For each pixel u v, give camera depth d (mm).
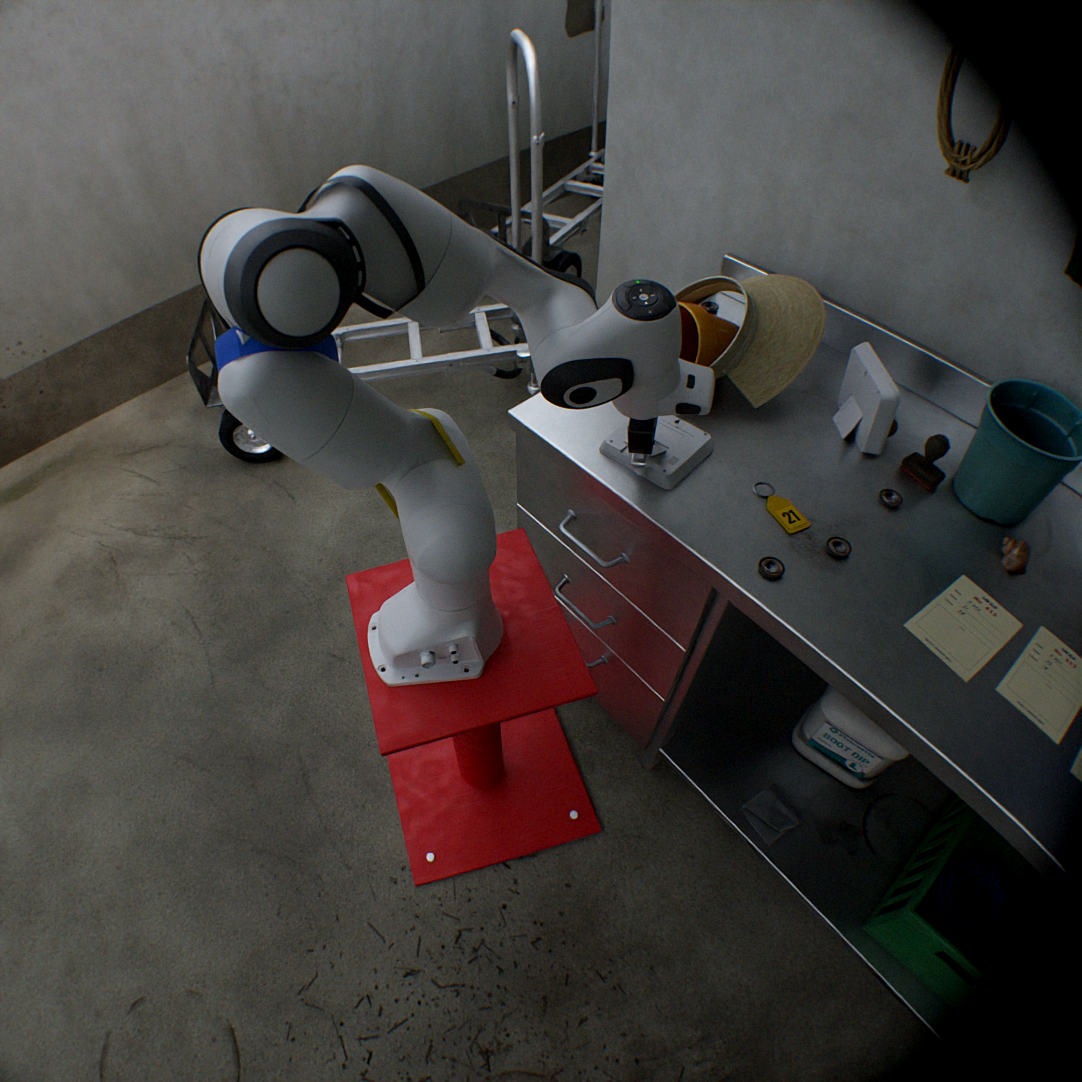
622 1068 1139
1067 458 692
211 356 2288
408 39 2470
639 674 1226
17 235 2117
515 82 1812
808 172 986
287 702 1751
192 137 2261
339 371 623
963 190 794
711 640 1003
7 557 2251
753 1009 1166
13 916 1451
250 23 2117
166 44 2012
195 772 1653
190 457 2464
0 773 1708
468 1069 1174
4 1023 1287
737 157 1080
